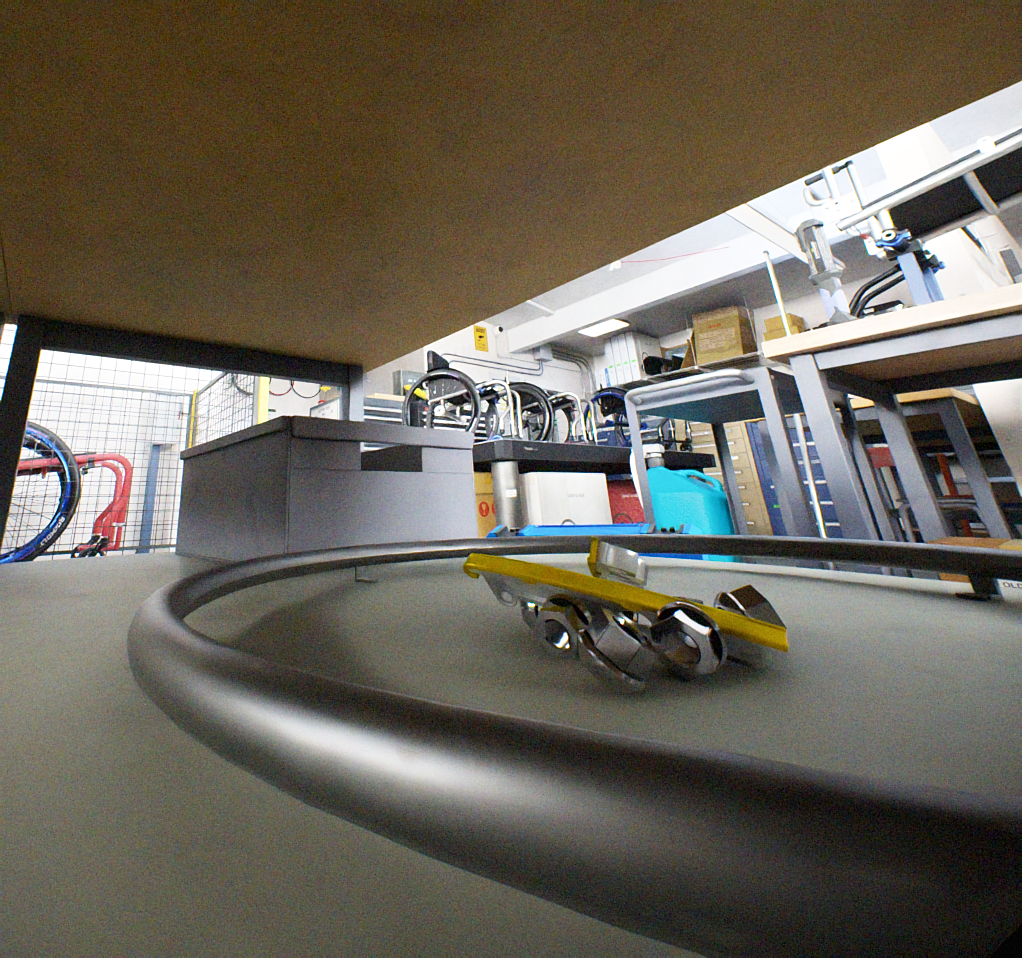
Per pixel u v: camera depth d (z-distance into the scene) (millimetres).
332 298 840
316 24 364
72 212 580
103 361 3216
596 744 71
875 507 1702
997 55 417
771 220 3108
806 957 55
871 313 4671
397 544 493
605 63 403
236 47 380
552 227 642
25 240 636
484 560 256
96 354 931
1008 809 58
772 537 446
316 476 572
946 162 2697
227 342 1039
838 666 200
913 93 449
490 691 177
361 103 437
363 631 269
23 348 855
